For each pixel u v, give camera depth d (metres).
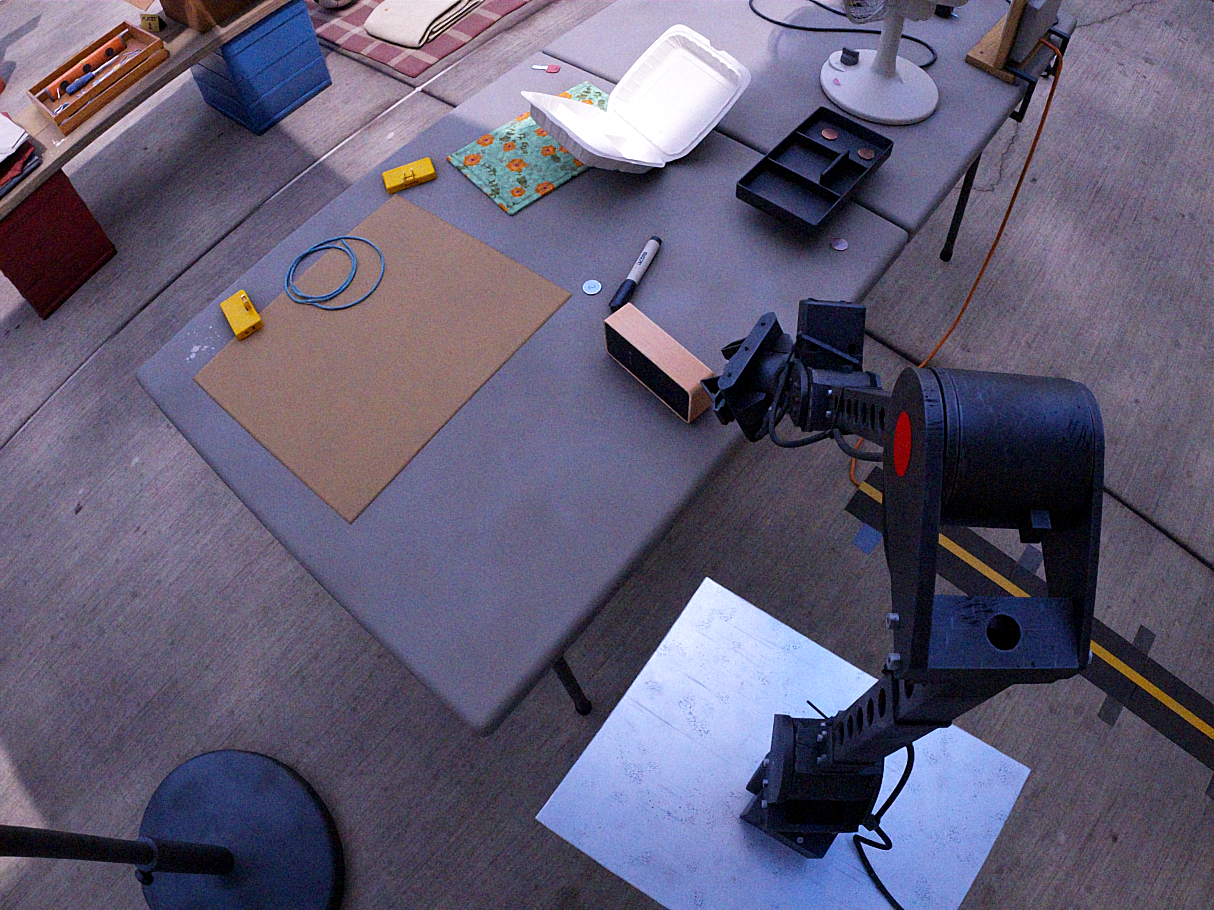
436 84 2.489
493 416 0.990
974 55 1.308
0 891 1.322
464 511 0.929
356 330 1.065
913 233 1.134
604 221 1.139
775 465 1.768
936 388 0.320
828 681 0.814
